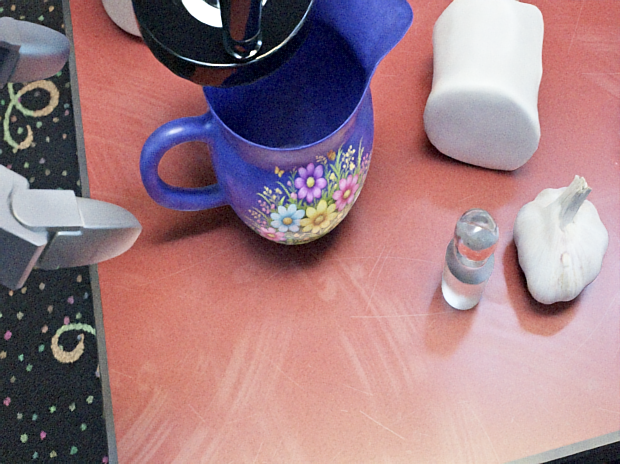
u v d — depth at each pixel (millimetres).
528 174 591
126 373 541
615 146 598
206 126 494
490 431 524
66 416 1299
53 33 434
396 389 535
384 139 603
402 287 561
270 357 544
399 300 557
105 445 1282
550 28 637
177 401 534
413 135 604
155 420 530
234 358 544
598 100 612
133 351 547
